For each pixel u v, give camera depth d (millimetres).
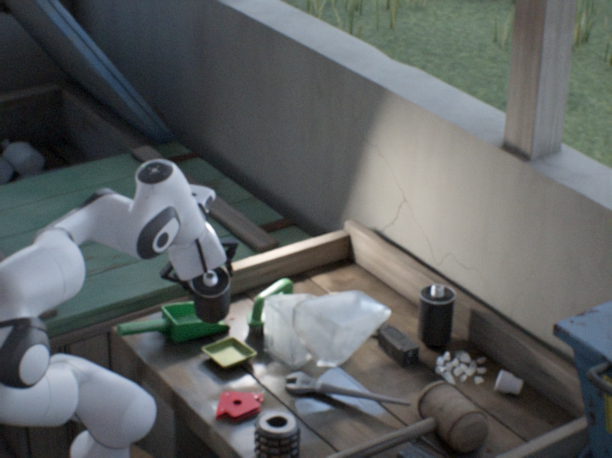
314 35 3407
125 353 2937
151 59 4091
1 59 4416
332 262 3243
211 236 2562
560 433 2535
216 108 3818
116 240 2411
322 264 3226
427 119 3005
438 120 2973
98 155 4250
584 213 2647
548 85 2713
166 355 2875
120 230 2399
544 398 2759
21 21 4150
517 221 2829
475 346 2928
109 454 2432
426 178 3064
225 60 3703
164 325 2908
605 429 2009
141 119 3814
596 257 2648
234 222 3417
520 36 2701
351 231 3233
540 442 2509
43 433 3126
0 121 4289
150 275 3205
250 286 3121
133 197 3570
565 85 2744
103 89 3938
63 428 3156
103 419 2366
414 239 3164
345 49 3322
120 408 2355
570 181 2694
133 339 2928
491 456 2582
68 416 2309
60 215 3469
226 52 3687
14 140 4349
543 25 2636
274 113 3555
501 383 2746
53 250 2214
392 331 2905
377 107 3154
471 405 2593
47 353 2137
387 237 3258
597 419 2015
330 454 2581
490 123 2934
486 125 2924
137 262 3260
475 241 2970
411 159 3093
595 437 2047
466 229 2986
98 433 2389
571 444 2551
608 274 2629
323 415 2695
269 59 3506
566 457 2560
